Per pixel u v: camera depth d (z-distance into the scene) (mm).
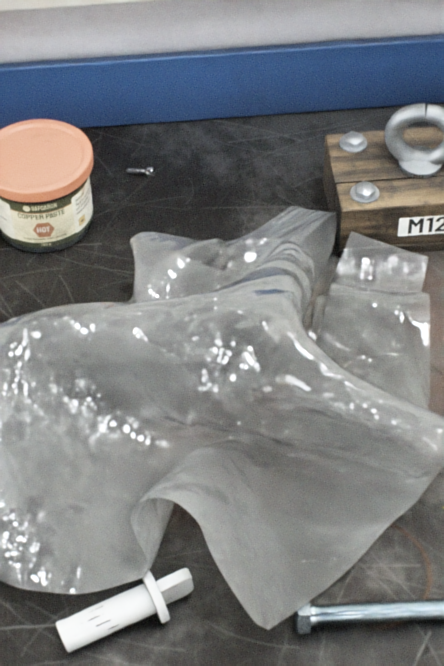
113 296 931
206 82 1028
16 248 965
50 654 751
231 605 769
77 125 1048
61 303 928
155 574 784
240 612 766
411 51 1022
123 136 1044
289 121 1051
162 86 1027
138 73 1017
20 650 753
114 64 1009
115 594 776
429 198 923
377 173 942
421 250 952
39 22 992
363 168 945
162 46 1016
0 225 961
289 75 1029
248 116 1056
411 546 793
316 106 1053
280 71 1026
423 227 935
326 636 755
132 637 757
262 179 1007
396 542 795
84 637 743
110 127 1051
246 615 765
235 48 1015
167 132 1046
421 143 961
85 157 936
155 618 765
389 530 800
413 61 1029
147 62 1010
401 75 1038
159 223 978
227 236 968
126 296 931
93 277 944
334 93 1045
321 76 1033
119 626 748
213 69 1020
